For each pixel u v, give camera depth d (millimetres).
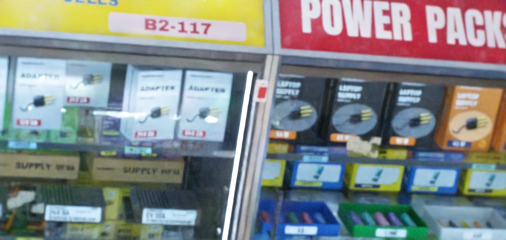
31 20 2143
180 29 2219
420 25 2368
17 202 2255
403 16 2364
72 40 2154
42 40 2141
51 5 2164
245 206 2365
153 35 2200
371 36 2328
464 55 2373
